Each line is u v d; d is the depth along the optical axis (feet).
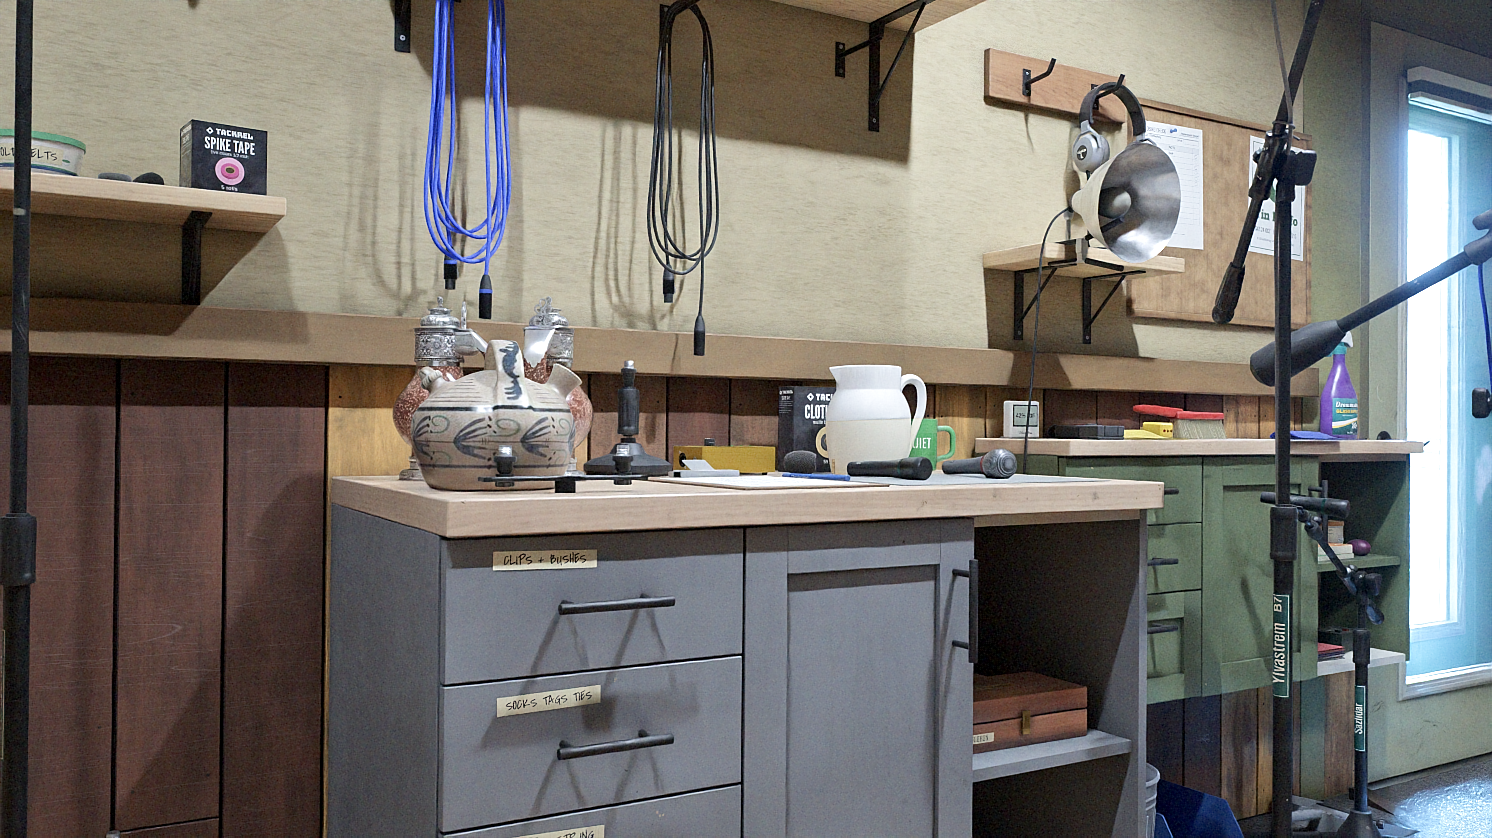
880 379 6.291
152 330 5.196
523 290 6.242
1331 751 9.844
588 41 6.436
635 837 4.404
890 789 5.050
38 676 5.105
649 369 6.443
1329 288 9.846
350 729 5.264
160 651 5.346
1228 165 9.147
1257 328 9.375
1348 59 9.990
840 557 4.888
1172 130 8.783
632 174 6.570
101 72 5.238
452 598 4.051
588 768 4.307
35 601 5.100
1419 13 10.538
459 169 6.067
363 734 5.043
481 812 4.101
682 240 6.730
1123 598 5.993
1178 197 7.168
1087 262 7.327
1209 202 9.031
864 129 7.393
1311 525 7.724
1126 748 5.911
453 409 4.475
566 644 4.265
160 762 5.345
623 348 6.364
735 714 4.627
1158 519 7.517
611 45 6.506
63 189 4.701
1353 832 8.139
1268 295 9.396
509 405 4.477
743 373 6.750
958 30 7.789
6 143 4.666
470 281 6.095
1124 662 5.982
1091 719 6.168
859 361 7.171
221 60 5.490
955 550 5.206
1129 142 8.595
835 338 7.275
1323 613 9.628
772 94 7.044
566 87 6.370
